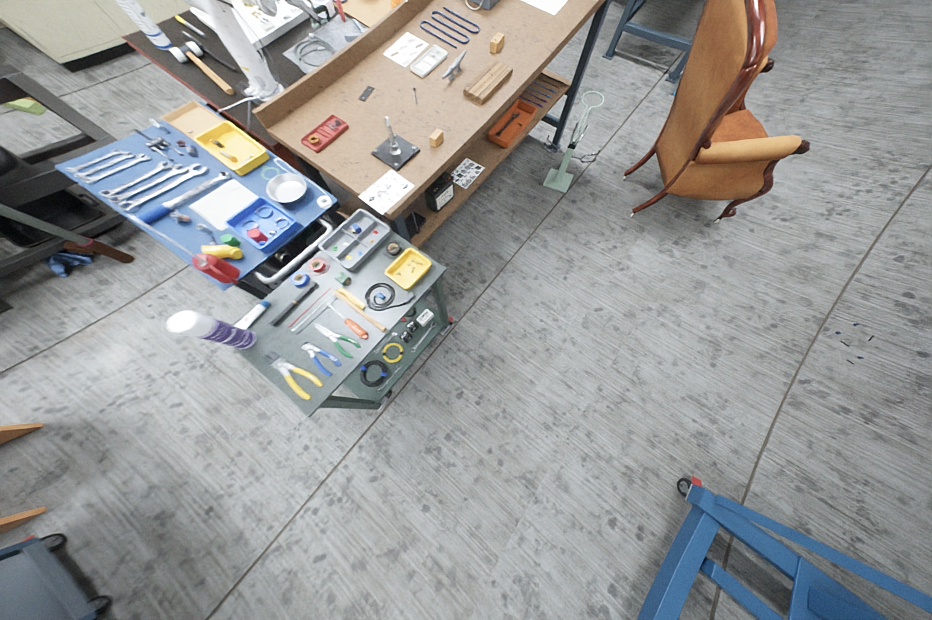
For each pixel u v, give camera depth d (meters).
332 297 1.032
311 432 1.659
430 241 2.121
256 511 1.537
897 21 2.679
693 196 1.893
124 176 1.218
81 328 1.904
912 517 1.543
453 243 2.112
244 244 1.114
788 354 1.793
